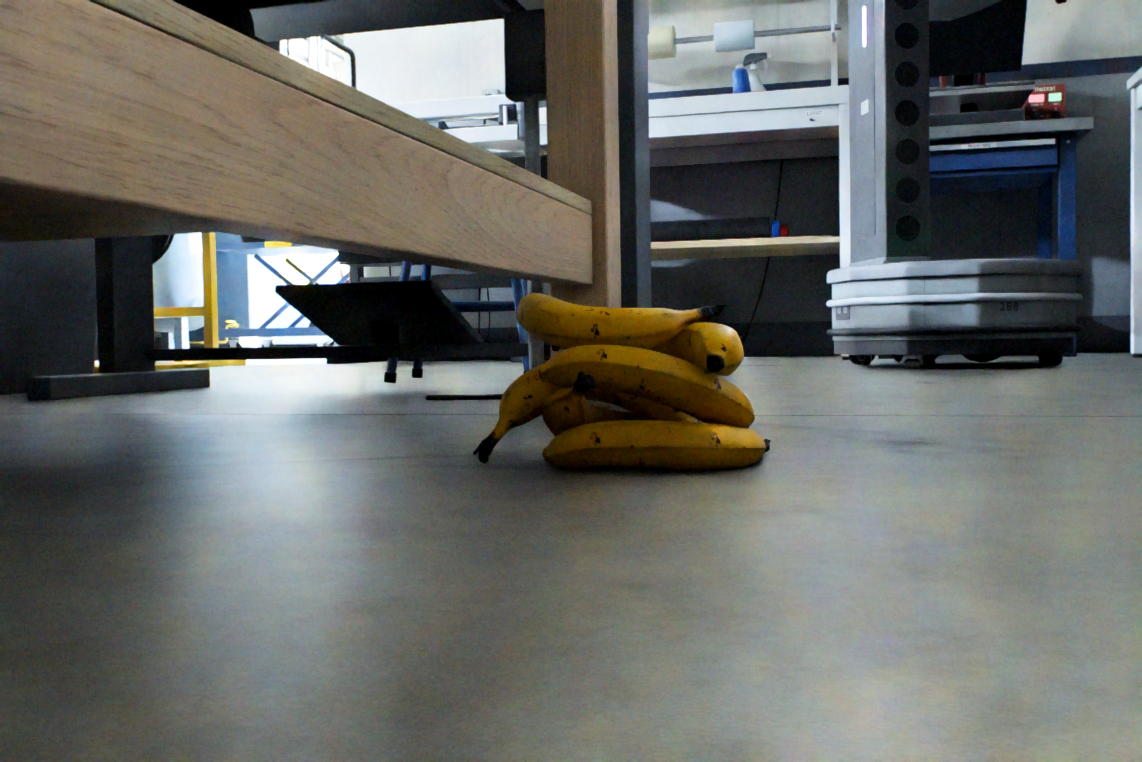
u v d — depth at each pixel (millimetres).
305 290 1918
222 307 7059
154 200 540
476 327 4781
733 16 4440
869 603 377
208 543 511
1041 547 468
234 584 423
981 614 360
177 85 558
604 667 309
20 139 454
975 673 298
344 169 738
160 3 545
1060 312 2659
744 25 4230
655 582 414
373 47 4855
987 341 2598
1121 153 4089
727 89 4458
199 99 577
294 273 7562
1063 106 3951
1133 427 1024
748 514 567
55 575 446
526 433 1070
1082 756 239
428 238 879
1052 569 425
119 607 389
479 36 4724
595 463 751
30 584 429
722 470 752
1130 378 2010
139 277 2125
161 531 546
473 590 406
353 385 2290
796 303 4420
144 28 533
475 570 441
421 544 499
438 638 342
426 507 609
